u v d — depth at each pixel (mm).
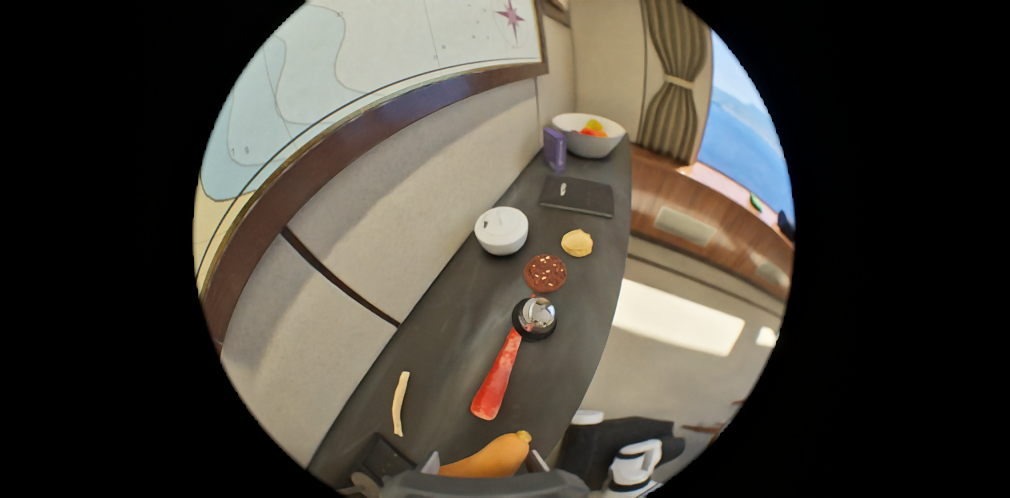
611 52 687
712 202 752
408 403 259
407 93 196
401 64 176
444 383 286
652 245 1315
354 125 158
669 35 337
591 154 651
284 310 145
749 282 708
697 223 920
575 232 442
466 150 386
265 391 77
